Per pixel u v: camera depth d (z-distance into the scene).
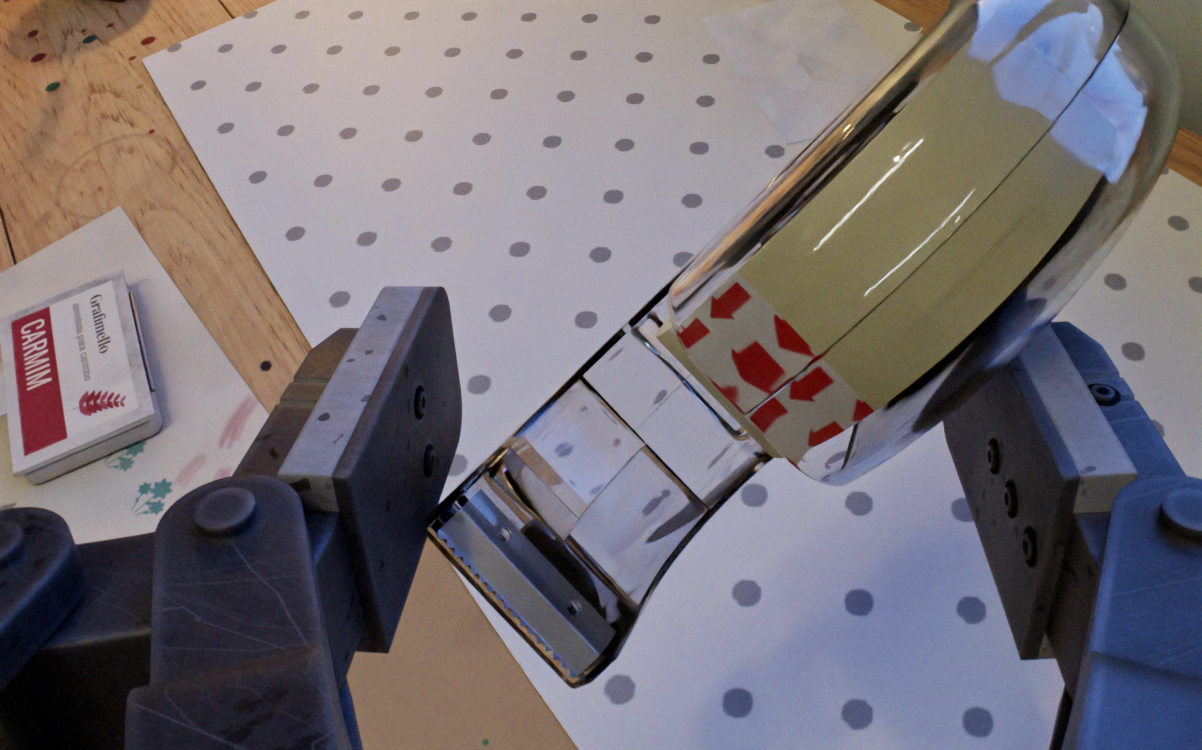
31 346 0.395
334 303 0.419
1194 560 0.065
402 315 0.108
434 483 0.109
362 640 0.090
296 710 0.053
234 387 0.389
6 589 0.068
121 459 0.366
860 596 0.303
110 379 0.378
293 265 0.438
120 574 0.077
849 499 0.329
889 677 0.282
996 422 0.095
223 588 0.069
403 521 0.097
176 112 0.535
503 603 0.102
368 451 0.088
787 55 0.522
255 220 0.462
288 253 0.444
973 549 0.310
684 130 0.484
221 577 0.070
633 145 0.479
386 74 0.542
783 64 0.516
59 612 0.071
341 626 0.083
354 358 0.100
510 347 0.393
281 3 0.612
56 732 0.072
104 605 0.073
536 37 0.556
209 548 0.073
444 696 0.291
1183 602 0.061
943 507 0.323
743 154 0.467
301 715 0.053
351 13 0.594
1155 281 0.385
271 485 0.080
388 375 0.097
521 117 0.503
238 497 0.076
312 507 0.084
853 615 0.298
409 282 0.424
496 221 0.448
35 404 0.371
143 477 0.359
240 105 0.534
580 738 0.277
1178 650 0.058
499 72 0.534
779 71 0.512
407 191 0.468
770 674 0.287
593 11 0.571
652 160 0.470
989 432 0.097
